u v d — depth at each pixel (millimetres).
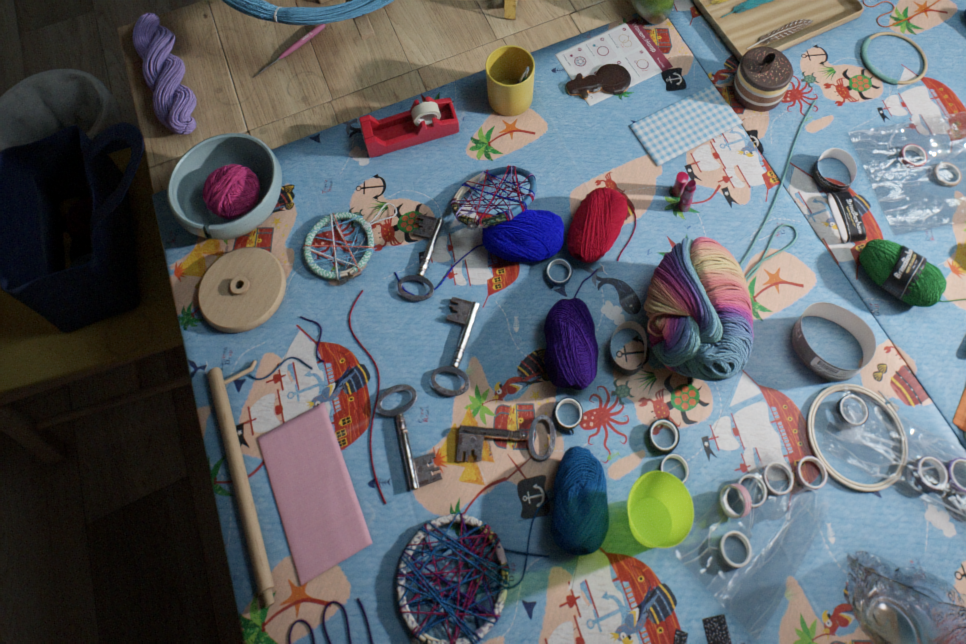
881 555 1133
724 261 1225
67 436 1884
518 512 1150
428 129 1432
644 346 1273
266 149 1355
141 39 1524
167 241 1356
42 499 1816
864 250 1345
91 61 2436
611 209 1334
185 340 1270
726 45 1593
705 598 1102
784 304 1316
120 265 1539
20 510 1805
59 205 1708
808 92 1537
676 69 1559
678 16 1630
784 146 1472
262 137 1466
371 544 1127
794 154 1464
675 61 1570
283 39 1584
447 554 1122
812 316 1306
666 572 1116
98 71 2417
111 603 1717
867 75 1560
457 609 1079
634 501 1141
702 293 1185
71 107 2146
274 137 1466
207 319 1272
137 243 1665
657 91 1531
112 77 2407
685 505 1093
